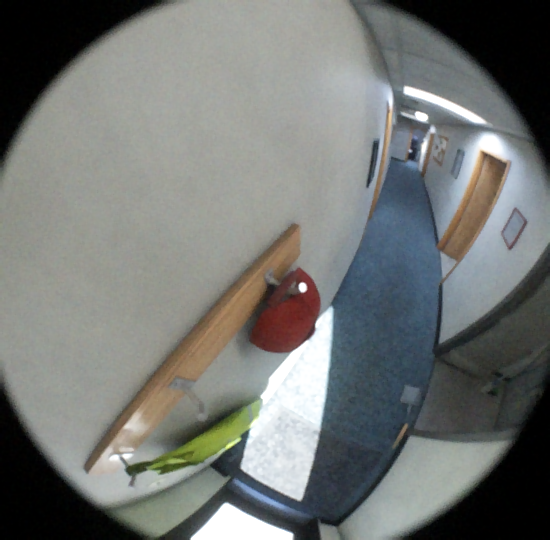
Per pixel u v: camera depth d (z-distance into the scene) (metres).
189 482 0.524
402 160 5.963
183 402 0.241
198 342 0.199
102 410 0.094
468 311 0.988
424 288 1.908
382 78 0.507
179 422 0.250
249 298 0.265
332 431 1.121
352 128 0.381
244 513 0.437
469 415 0.640
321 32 0.085
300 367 1.582
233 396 0.463
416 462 0.463
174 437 0.250
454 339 1.048
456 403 0.850
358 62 0.219
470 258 1.176
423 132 5.461
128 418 0.119
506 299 0.469
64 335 0.063
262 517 0.427
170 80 0.057
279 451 1.045
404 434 0.895
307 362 1.606
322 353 1.644
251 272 0.252
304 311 0.280
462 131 1.096
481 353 0.766
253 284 0.257
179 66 0.052
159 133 0.081
